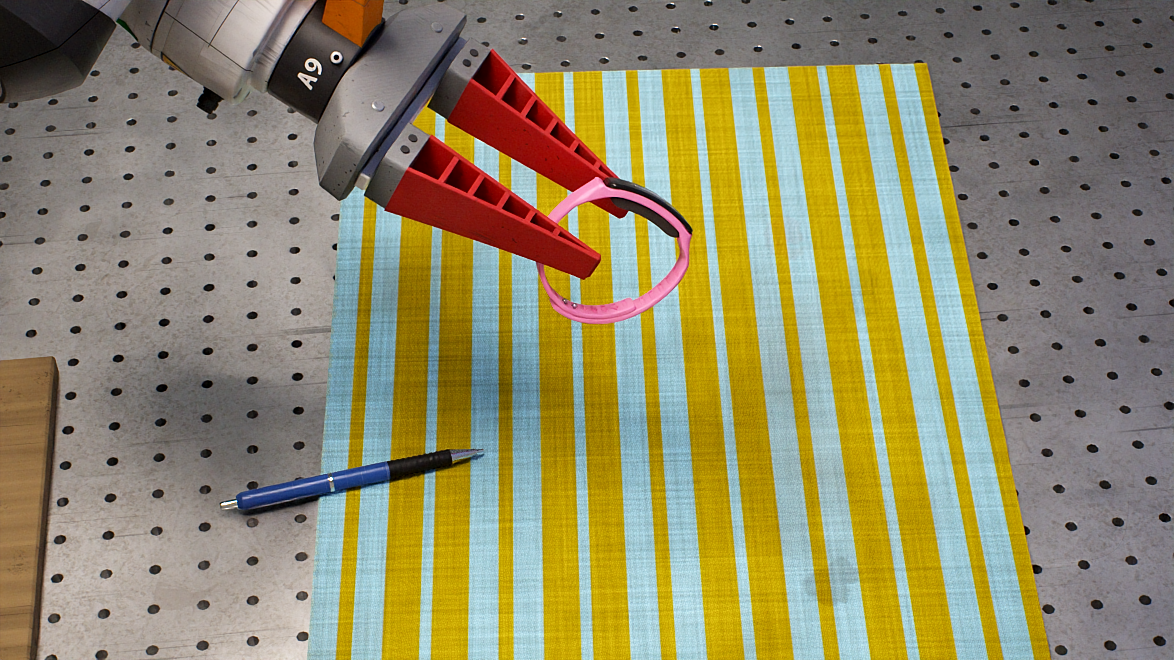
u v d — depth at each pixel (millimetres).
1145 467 1173
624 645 1093
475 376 1219
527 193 1321
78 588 1124
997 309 1255
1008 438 1188
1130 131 1359
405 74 1037
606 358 1227
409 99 1040
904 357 1226
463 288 1266
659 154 1344
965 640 1093
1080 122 1365
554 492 1161
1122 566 1128
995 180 1330
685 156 1343
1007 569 1124
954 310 1251
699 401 1205
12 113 1380
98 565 1134
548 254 1044
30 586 1107
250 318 1262
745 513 1150
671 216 1058
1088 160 1341
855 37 1425
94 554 1139
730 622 1102
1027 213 1309
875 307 1253
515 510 1153
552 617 1105
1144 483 1165
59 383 1222
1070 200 1317
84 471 1178
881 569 1124
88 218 1313
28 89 928
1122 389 1212
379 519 1150
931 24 1433
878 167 1334
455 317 1250
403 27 1054
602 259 1282
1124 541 1139
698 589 1117
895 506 1153
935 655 1087
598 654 1090
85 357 1235
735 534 1141
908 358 1225
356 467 1163
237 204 1321
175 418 1203
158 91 1394
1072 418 1197
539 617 1105
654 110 1373
